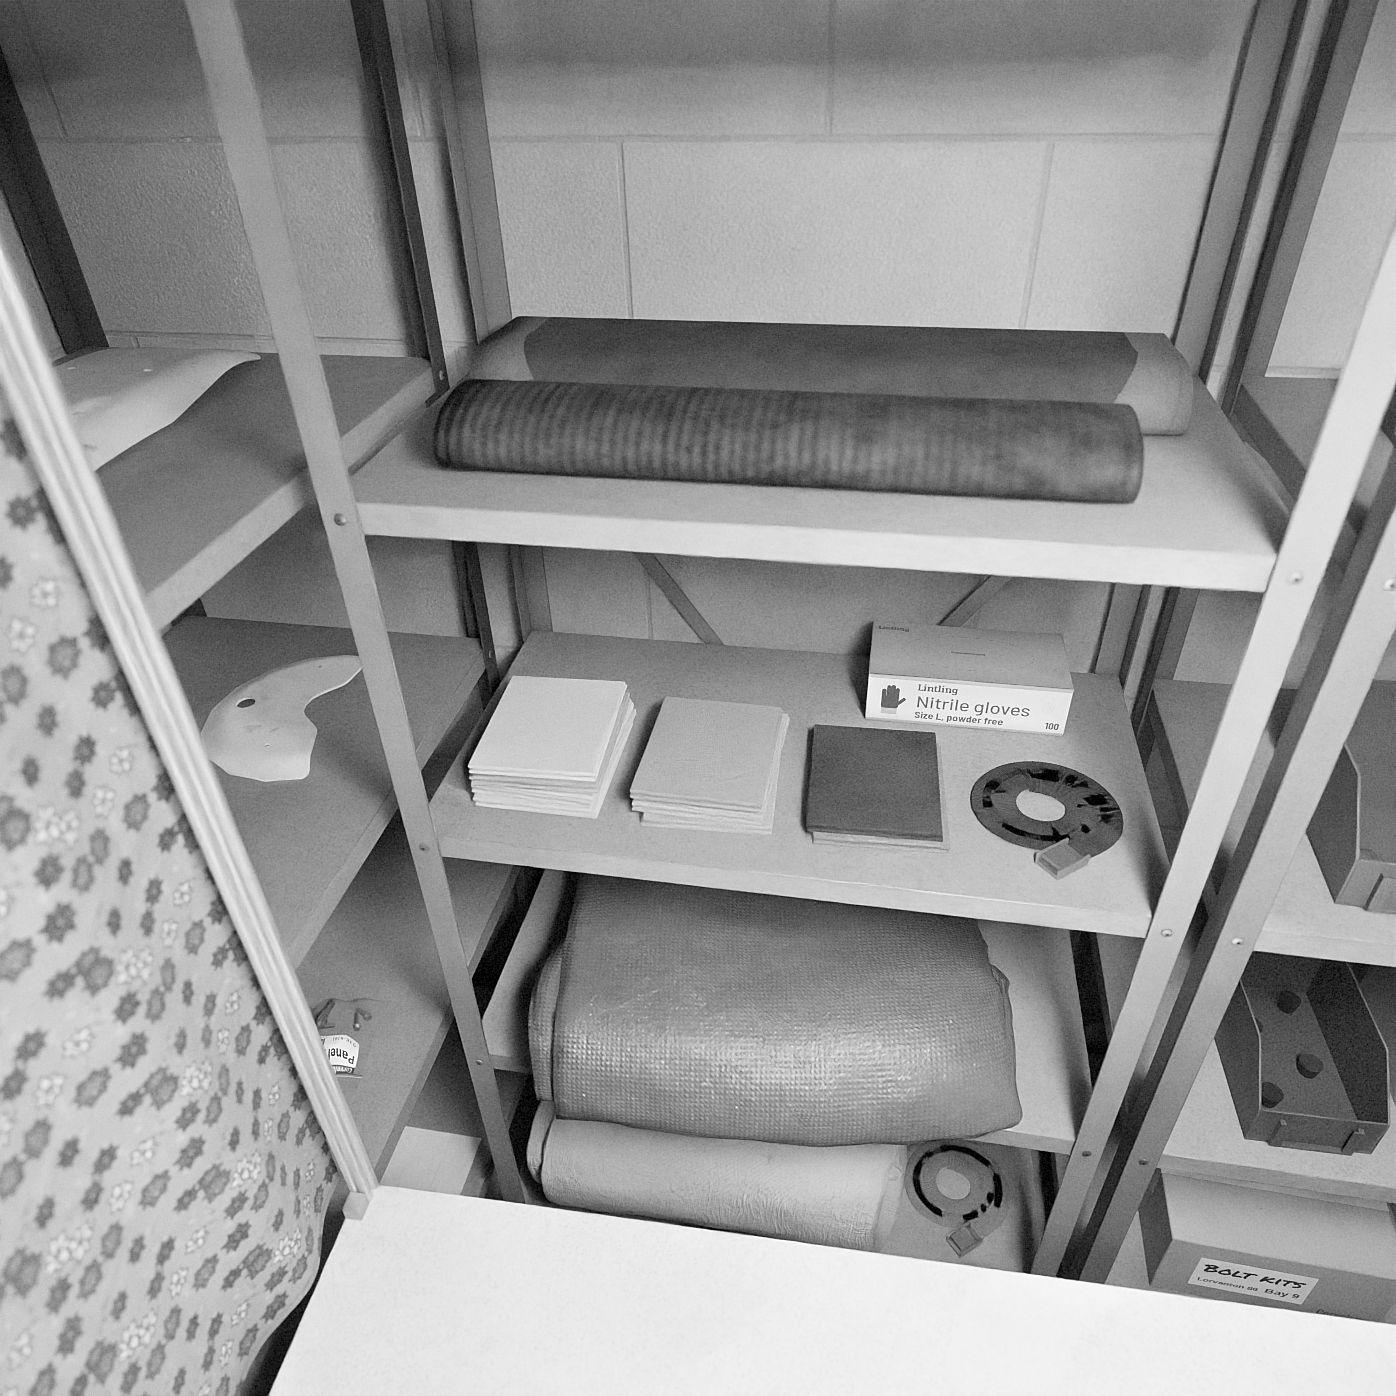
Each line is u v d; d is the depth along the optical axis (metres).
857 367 0.979
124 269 1.274
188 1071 0.750
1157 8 0.942
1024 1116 1.257
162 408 1.036
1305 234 1.009
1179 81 0.971
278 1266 0.903
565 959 1.291
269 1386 1.034
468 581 1.393
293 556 1.488
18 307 0.524
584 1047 1.202
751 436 0.853
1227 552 0.770
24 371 0.531
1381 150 0.975
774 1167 1.416
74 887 0.626
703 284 1.159
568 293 1.193
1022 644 1.272
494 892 1.586
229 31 0.678
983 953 1.348
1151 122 0.994
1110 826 1.096
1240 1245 1.375
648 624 1.446
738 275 1.147
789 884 1.060
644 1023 1.213
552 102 1.078
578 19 1.030
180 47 1.112
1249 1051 1.228
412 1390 0.886
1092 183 1.033
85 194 1.227
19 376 0.533
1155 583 0.793
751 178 1.087
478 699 1.585
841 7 0.985
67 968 0.628
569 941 1.318
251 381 1.156
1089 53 0.971
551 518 0.855
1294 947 0.986
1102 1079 1.147
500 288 1.183
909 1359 0.897
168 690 0.667
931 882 1.040
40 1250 0.636
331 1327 0.929
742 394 0.900
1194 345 1.086
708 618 1.422
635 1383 0.887
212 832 0.725
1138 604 1.269
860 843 1.083
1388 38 0.925
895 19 0.983
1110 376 0.942
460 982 1.258
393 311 1.244
